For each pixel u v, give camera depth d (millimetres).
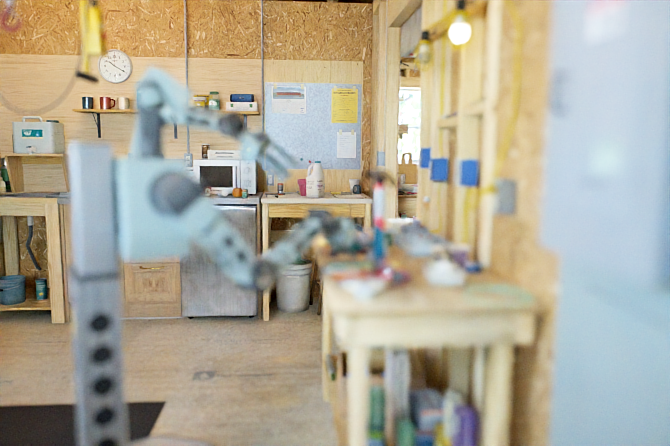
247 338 3620
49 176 4335
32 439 2334
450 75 2529
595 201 978
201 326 3859
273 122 4417
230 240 1455
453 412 1727
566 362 1276
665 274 833
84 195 1397
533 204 1487
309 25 4359
